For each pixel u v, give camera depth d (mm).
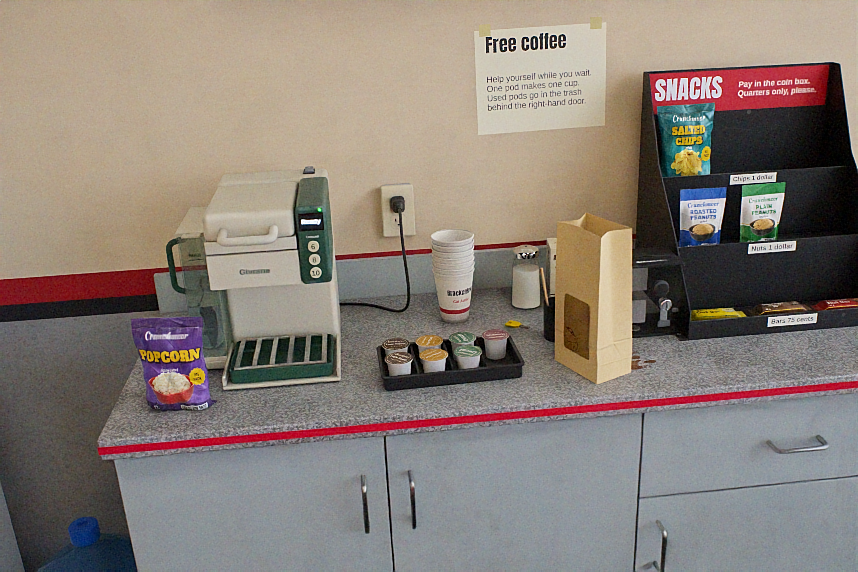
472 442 1492
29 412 1956
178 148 1775
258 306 1633
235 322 1639
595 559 1614
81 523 1857
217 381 1567
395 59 1755
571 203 1908
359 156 1821
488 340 1577
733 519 1614
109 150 1762
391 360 1513
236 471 1465
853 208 1777
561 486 1546
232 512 1494
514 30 1758
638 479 1568
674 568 1642
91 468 2024
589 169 1884
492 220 1903
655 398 1468
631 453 1535
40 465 2008
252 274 1465
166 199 1811
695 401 1478
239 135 1778
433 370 1518
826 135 1859
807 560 1671
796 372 1510
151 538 1496
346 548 1546
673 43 1802
